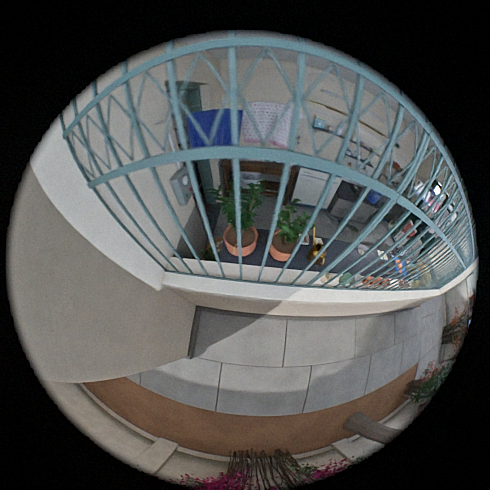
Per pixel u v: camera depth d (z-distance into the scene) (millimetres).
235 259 1080
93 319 378
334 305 1033
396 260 1045
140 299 747
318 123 1316
